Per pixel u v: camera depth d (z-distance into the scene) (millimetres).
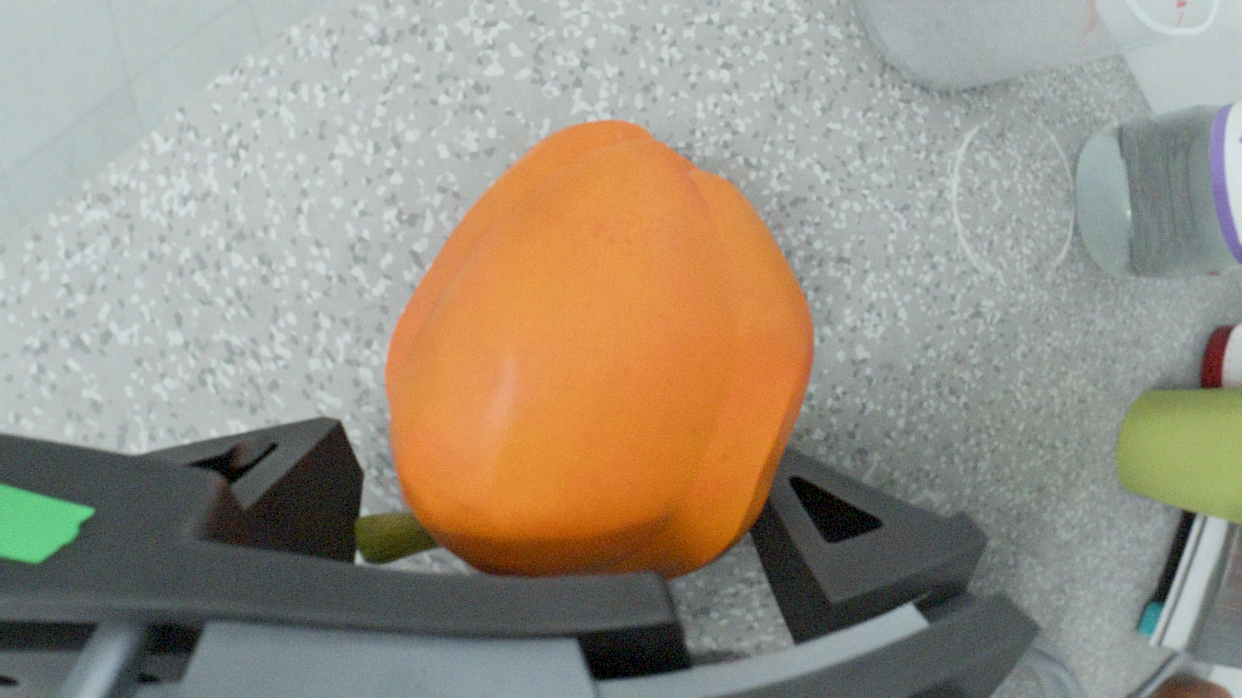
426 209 81
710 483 57
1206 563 185
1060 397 195
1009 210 210
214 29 310
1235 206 184
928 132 194
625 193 69
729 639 79
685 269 66
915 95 195
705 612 80
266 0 402
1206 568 182
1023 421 178
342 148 69
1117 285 244
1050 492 173
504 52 105
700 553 52
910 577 60
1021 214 214
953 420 159
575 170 71
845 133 170
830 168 162
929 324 167
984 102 219
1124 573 181
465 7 100
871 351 149
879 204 170
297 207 56
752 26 158
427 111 87
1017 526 157
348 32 76
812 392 132
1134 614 174
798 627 57
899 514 73
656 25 137
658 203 70
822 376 136
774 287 79
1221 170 192
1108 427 208
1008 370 182
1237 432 174
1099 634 155
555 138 78
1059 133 247
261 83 55
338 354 51
